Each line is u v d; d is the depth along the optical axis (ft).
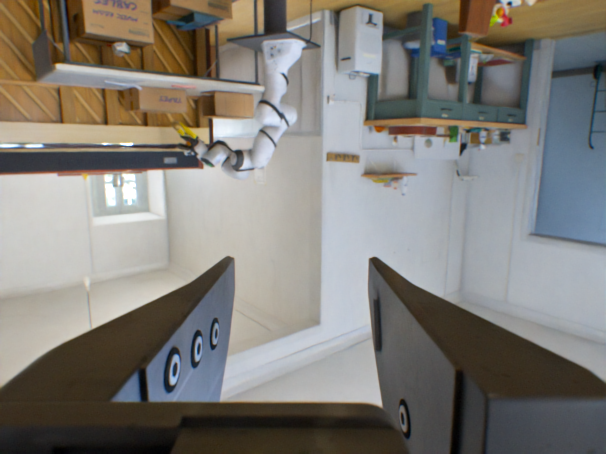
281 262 14.176
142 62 9.190
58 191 18.404
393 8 11.184
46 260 18.498
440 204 16.070
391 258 14.652
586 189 20.240
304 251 13.143
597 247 13.858
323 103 11.690
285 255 13.953
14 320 15.422
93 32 7.064
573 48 15.895
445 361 0.240
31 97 8.092
